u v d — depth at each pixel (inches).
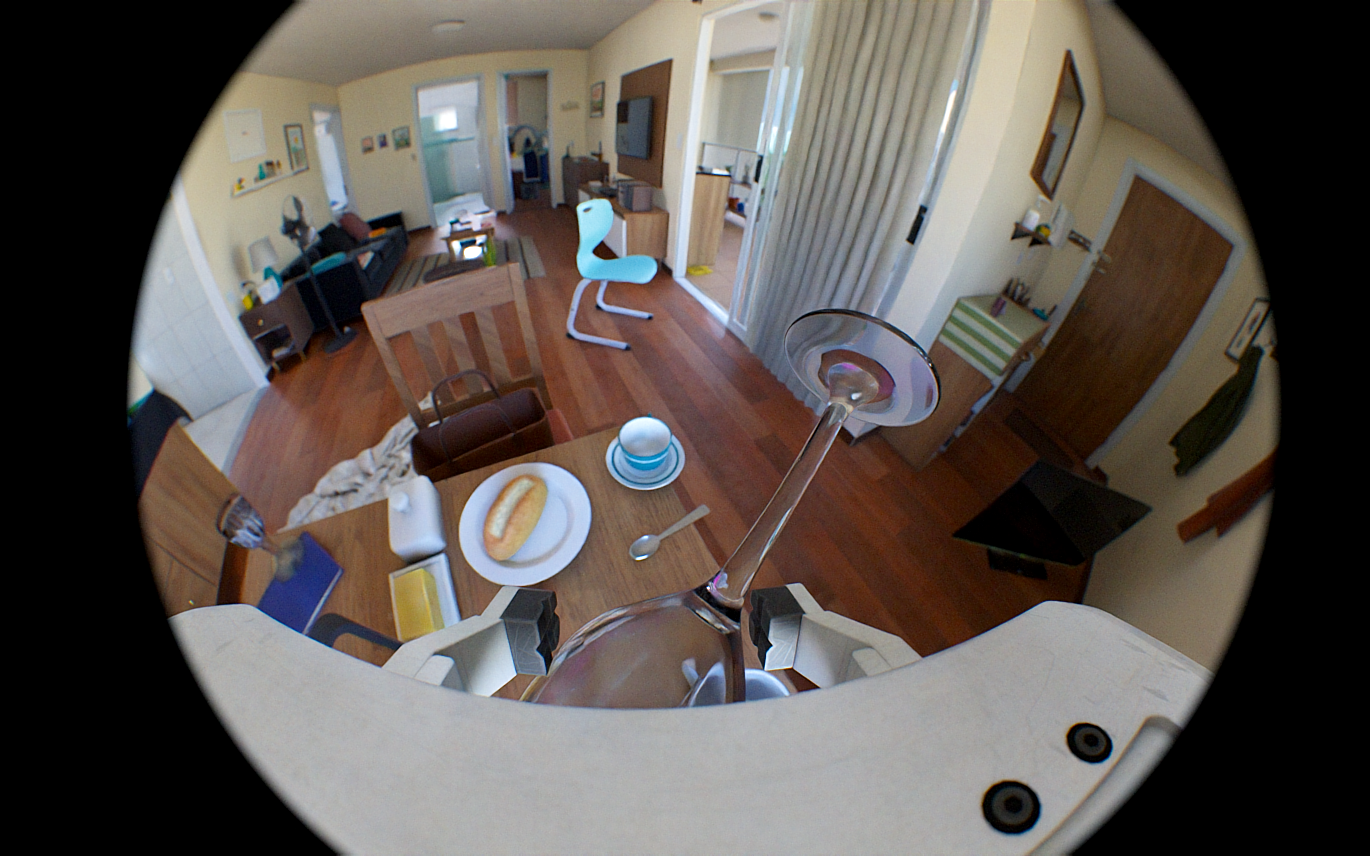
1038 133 27.54
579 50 124.33
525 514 15.52
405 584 11.69
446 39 69.23
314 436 47.68
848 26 31.84
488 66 108.23
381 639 7.05
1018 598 42.42
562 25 83.72
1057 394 77.73
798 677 35.25
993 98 23.49
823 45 36.92
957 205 34.48
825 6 32.95
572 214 172.73
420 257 118.53
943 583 45.25
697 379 75.15
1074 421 73.70
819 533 50.95
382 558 13.44
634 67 92.81
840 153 44.68
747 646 13.92
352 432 50.87
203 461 20.83
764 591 3.37
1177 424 37.16
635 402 67.62
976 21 19.39
